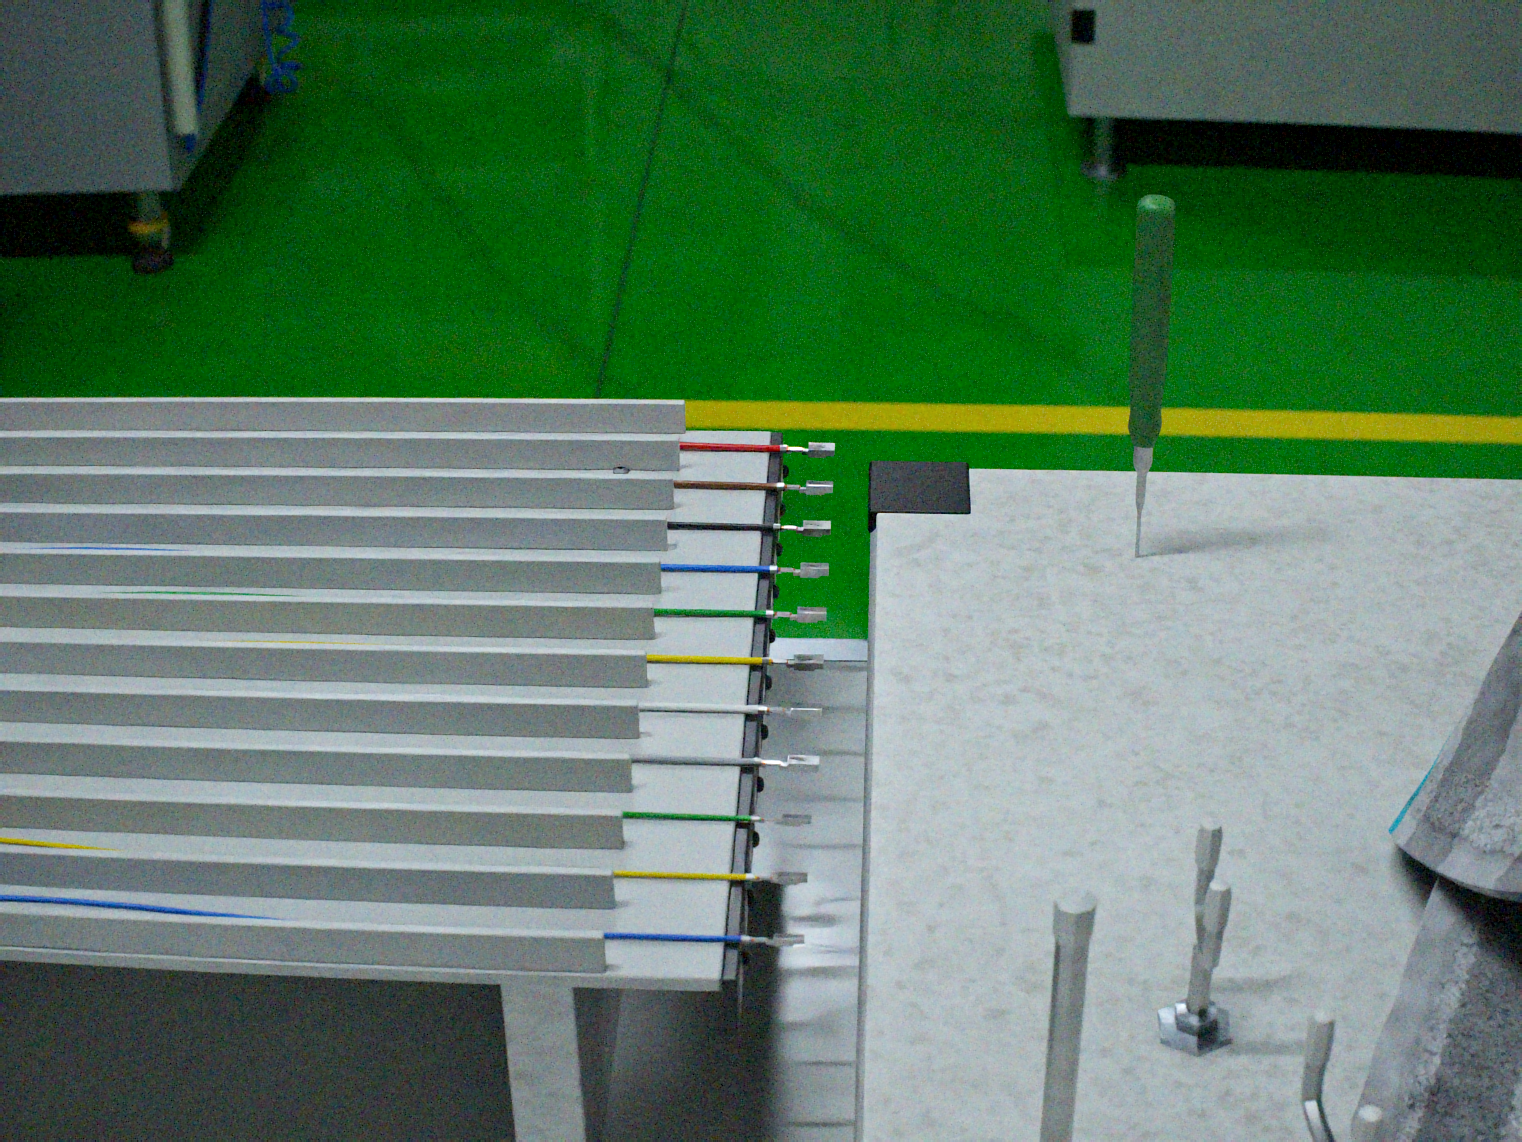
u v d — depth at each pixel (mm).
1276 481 926
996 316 3384
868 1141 647
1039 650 836
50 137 3369
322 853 713
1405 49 3583
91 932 673
